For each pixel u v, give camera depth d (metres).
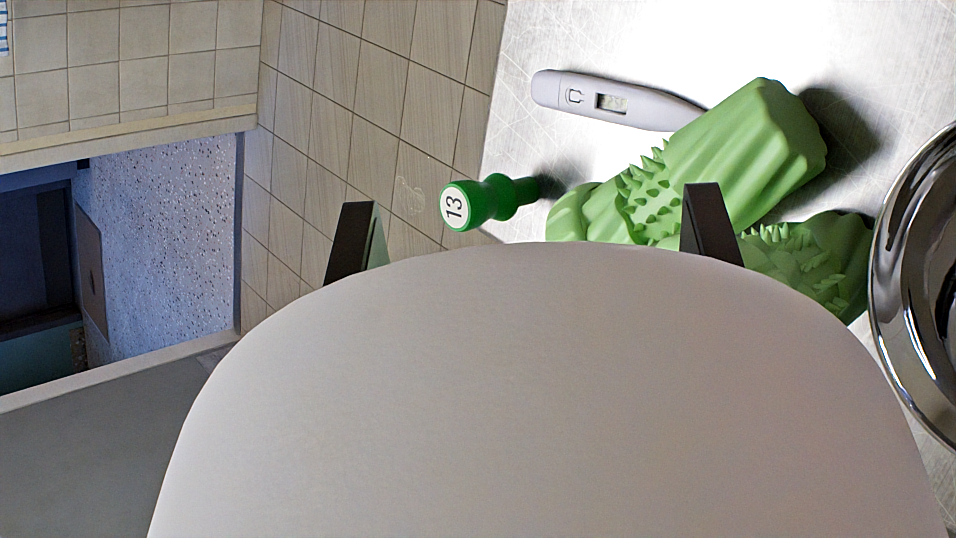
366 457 0.057
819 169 0.281
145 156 3.414
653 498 0.052
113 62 2.185
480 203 0.382
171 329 3.622
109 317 4.354
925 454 0.293
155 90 2.316
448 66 1.891
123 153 3.621
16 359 4.616
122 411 2.539
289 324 0.074
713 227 0.095
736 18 0.314
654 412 0.057
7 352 4.553
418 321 0.066
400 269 0.074
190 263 3.275
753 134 0.274
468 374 0.061
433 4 1.879
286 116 2.465
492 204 0.389
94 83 2.173
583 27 0.371
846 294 0.259
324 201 2.409
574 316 0.064
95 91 2.186
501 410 0.058
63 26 2.034
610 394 0.058
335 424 0.060
